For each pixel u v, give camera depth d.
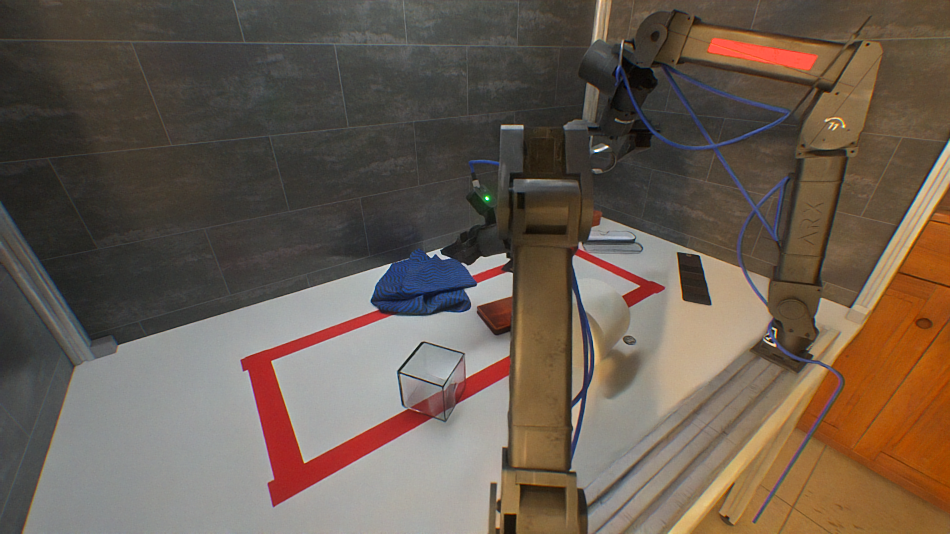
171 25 0.609
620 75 0.596
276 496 0.482
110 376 0.666
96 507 0.472
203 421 0.583
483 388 0.637
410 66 0.851
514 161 0.354
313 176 0.824
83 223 0.641
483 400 0.615
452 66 0.908
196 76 0.650
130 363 0.695
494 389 0.636
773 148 0.864
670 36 0.533
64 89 0.571
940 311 1.063
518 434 0.311
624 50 0.579
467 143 1.017
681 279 0.934
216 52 0.653
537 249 0.333
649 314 0.818
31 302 0.621
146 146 0.649
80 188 0.623
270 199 0.793
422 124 0.922
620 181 1.215
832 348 0.720
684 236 1.095
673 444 0.499
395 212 0.974
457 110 0.961
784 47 0.475
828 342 0.674
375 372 0.671
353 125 0.830
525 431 0.311
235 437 0.558
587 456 0.528
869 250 0.782
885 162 0.728
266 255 0.833
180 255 0.740
